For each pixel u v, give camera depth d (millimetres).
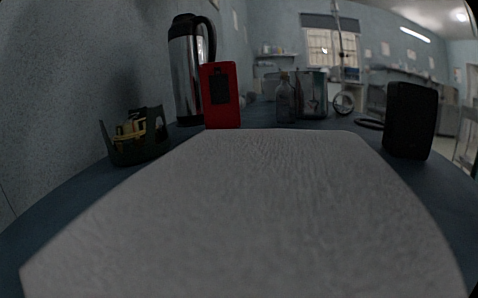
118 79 287
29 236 54
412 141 120
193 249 68
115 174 168
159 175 138
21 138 97
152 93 409
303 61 2681
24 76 84
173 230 80
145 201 105
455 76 1140
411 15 1225
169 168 150
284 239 69
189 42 301
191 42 303
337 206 83
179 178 133
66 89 170
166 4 390
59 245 53
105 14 201
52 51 121
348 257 51
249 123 338
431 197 66
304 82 304
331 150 156
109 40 237
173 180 131
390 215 63
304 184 108
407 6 1048
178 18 286
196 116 360
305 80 302
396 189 80
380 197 79
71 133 192
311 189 102
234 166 146
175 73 328
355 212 75
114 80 277
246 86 2034
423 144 111
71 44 154
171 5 417
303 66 2719
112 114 284
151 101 408
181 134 307
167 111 486
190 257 63
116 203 99
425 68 1751
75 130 200
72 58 166
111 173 171
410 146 123
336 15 849
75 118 198
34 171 120
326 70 2363
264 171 133
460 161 577
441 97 1654
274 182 116
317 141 180
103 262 54
